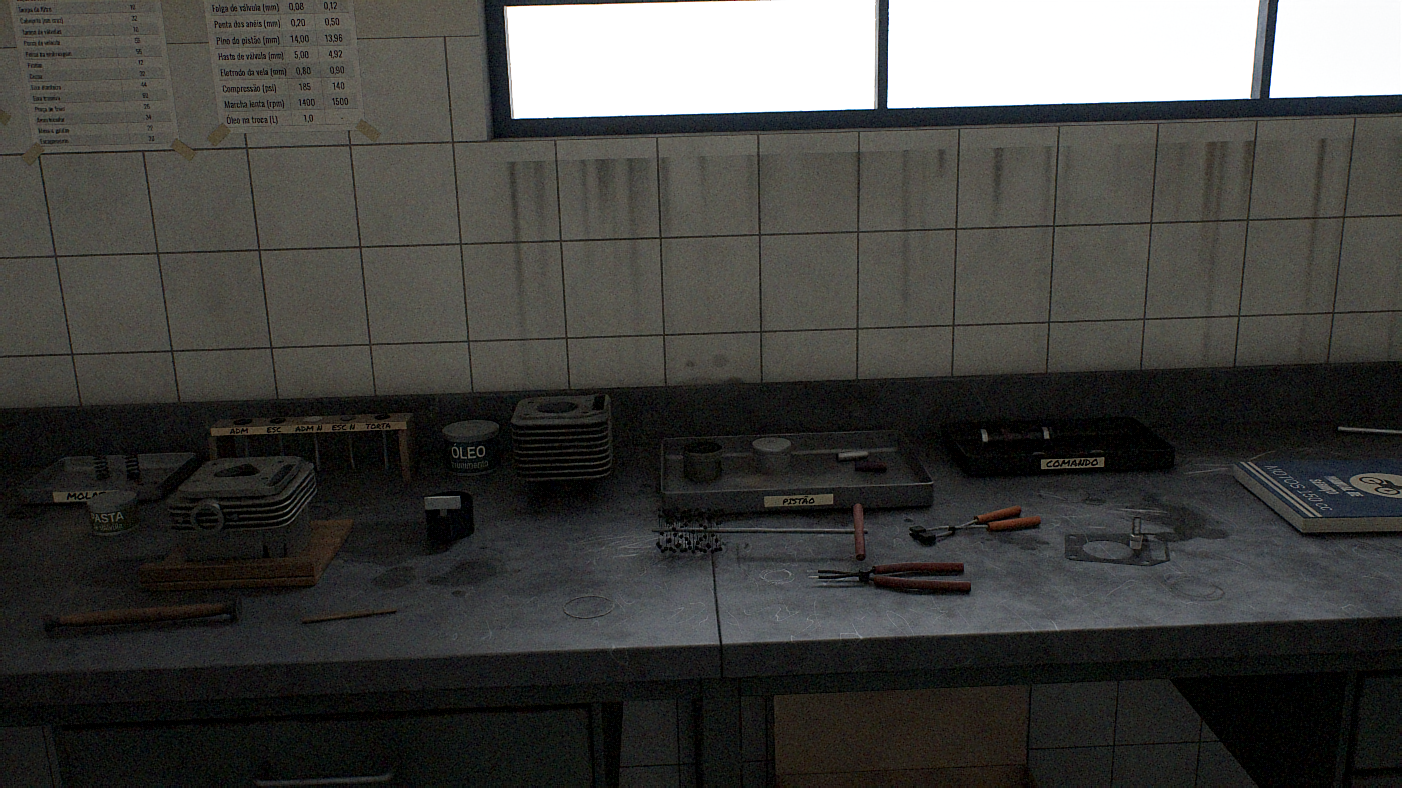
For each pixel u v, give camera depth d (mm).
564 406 1700
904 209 1818
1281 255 1858
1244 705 1560
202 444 1850
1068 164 1809
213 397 1854
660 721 2028
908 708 1887
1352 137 1814
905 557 1427
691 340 1858
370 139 1762
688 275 1832
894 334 1868
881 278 1844
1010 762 1901
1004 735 1896
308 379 1852
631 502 1631
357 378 1854
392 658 1216
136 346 1828
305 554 1452
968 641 1235
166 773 1287
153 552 1502
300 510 1439
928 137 1791
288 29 1717
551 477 1634
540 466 1628
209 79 1731
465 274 1818
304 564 1382
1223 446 1798
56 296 1804
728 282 1837
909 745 1893
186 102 1738
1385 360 1909
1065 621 1255
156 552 1501
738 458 1789
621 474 1744
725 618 1282
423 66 1738
